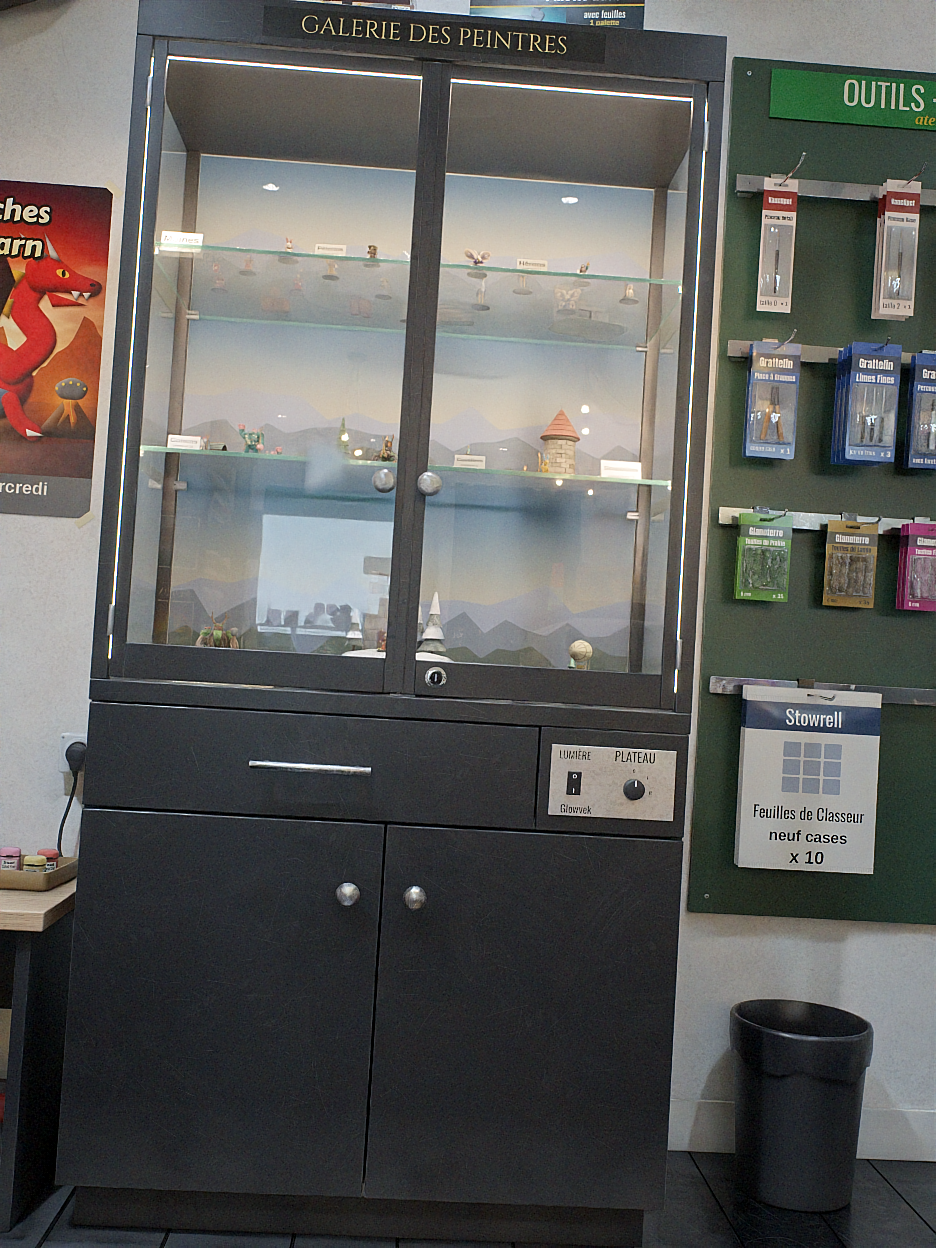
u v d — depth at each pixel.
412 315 1.774
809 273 2.226
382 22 1.786
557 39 1.796
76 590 2.160
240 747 1.737
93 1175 1.706
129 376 1.756
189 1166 1.712
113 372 1.749
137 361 1.753
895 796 2.197
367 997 1.732
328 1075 1.726
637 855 1.757
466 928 1.742
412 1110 1.729
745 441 2.162
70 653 2.155
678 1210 1.921
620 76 1.808
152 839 1.727
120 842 1.725
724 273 2.219
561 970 1.746
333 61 1.783
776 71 2.232
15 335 2.171
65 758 2.109
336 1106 1.725
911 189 2.149
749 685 2.142
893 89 2.240
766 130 2.232
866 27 2.265
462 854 1.746
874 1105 2.190
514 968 1.743
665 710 1.894
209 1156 1.714
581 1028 1.744
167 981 1.720
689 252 1.796
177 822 1.729
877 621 2.207
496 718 1.755
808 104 2.232
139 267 1.758
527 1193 1.732
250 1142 1.717
